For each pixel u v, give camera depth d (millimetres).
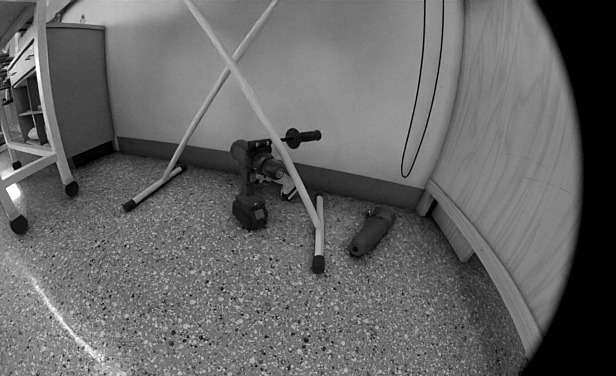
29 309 236
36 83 850
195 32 668
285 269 433
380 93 533
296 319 317
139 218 580
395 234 513
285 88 657
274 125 735
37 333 200
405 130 543
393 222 514
